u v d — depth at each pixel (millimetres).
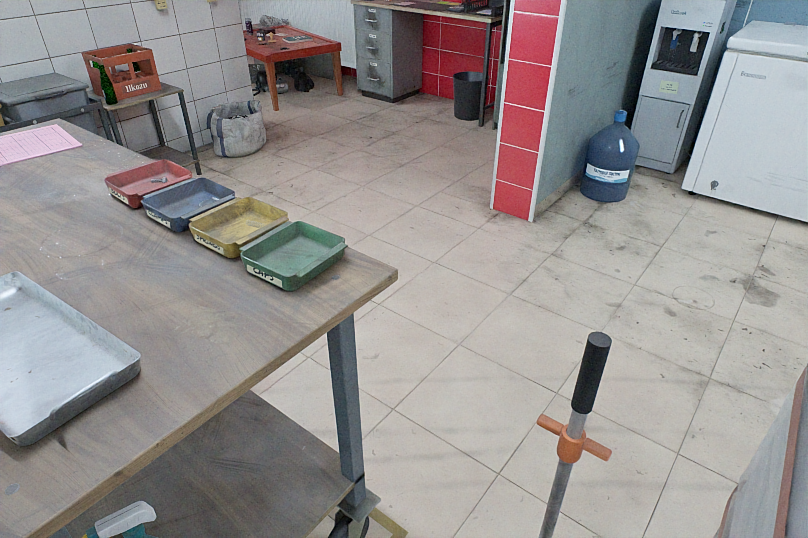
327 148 3677
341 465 1236
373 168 3409
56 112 2578
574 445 807
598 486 1570
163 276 944
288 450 1311
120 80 2887
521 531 1457
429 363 1982
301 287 920
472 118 4141
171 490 1221
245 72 3770
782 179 2777
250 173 3338
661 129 3258
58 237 1050
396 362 1985
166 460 1286
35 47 2742
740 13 3119
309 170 3379
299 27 5107
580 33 2498
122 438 661
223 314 859
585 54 2637
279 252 1003
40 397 711
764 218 2901
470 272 2466
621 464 1632
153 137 3404
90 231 1070
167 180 1245
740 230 2793
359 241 2688
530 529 1462
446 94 4598
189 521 1161
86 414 692
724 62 2704
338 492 1219
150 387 730
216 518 1167
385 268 968
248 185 3199
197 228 1039
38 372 748
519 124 2638
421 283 2393
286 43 4436
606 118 3259
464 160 3522
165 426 677
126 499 1202
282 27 4978
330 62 5005
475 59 4284
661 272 2475
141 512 898
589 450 803
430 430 1732
